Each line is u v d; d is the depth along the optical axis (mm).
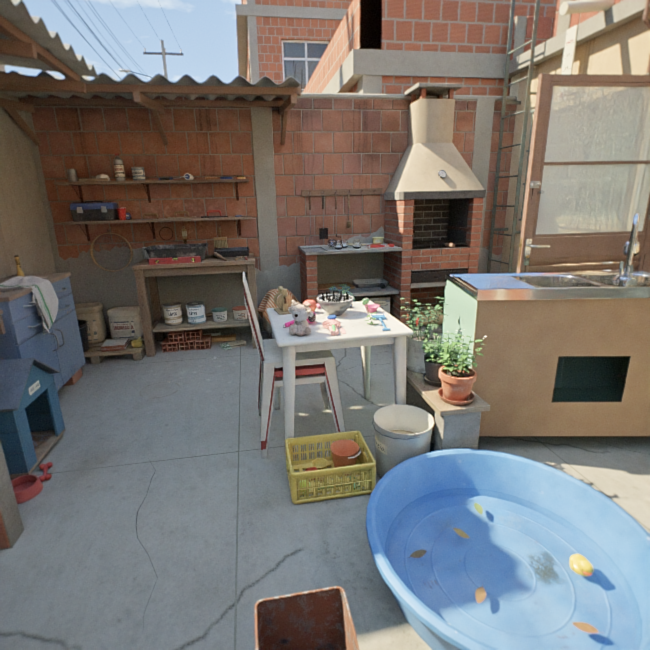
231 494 2001
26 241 3498
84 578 1570
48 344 2838
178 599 1478
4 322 2428
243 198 4117
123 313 3939
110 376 3419
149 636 1354
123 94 3432
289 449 2144
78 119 3701
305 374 2230
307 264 3874
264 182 4107
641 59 2966
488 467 1901
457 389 1928
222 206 4105
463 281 2390
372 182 4291
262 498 1970
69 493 2037
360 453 2184
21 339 2511
